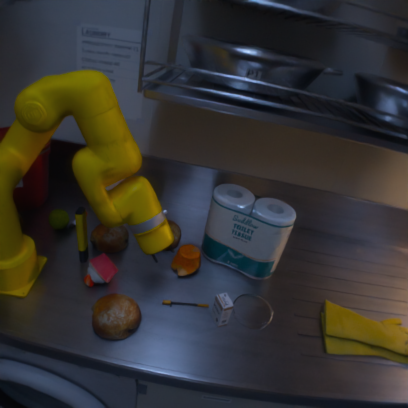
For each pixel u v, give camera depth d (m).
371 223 1.004
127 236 0.816
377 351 0.642
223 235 0.768
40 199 0.885
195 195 1.017
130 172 0.542
